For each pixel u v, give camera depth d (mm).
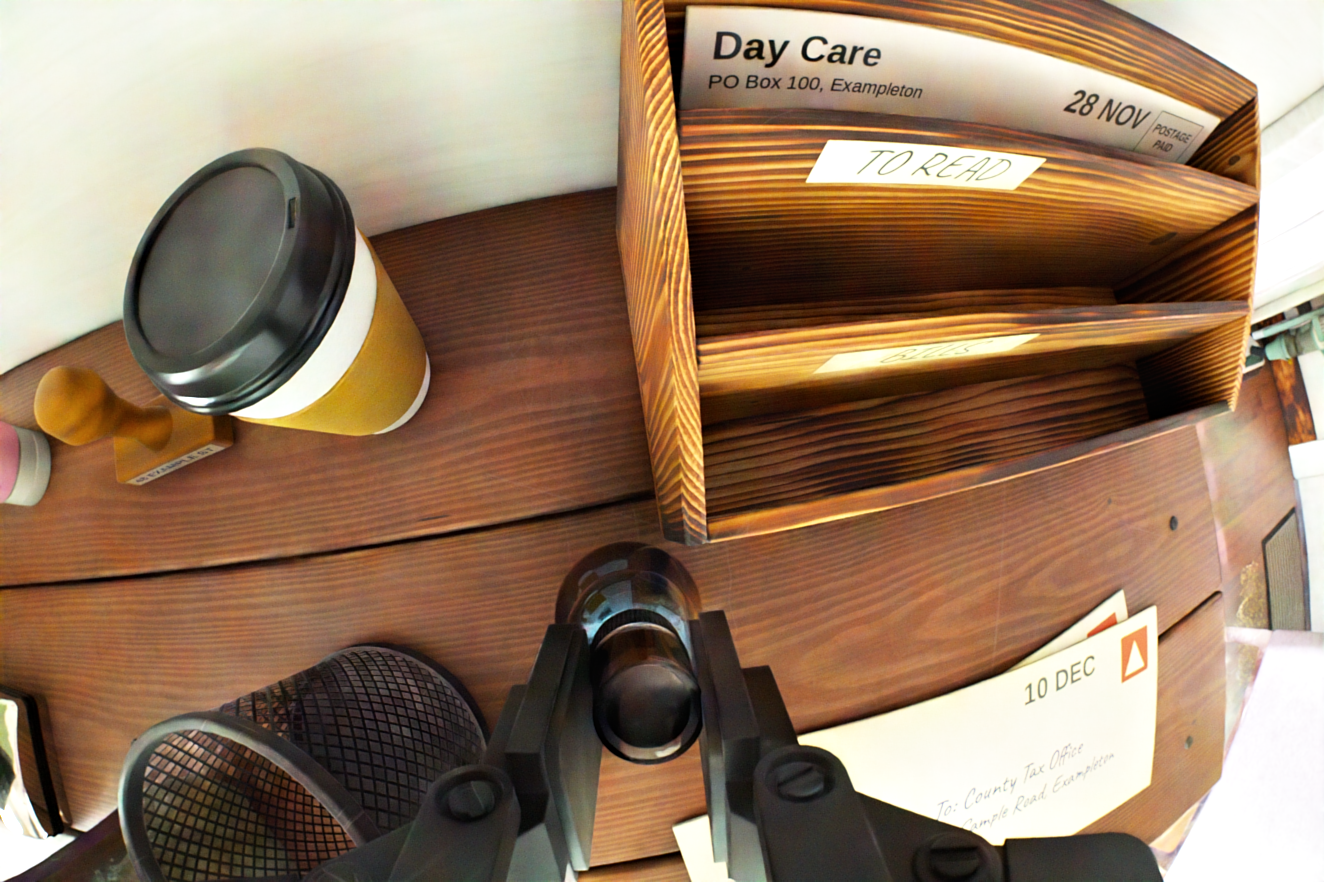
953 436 188
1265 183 217
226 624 172
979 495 195
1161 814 159
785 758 60
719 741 63
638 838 163
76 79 82
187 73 102
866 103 127
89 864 78
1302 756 419
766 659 179
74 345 192
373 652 171
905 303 199
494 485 189
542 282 205
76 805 141
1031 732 168
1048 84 116
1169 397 180
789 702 176
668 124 96
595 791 85
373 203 191
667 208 101
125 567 172
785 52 112
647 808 166
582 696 87
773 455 184
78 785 144
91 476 179
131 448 166
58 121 90
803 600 184
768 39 108
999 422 190
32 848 127
